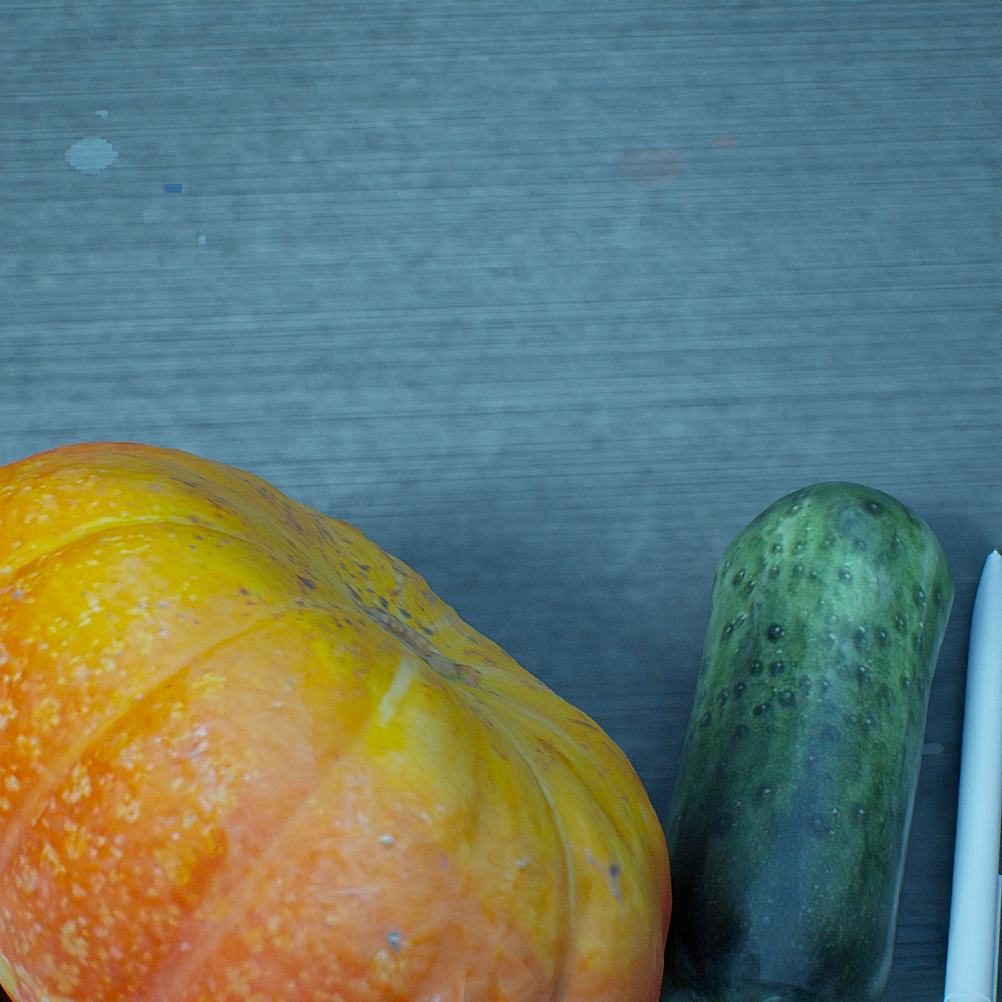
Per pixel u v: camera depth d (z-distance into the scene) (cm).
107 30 78.3
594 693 64.7
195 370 70.6
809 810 56.7
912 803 59.0
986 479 68.7
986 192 74.8
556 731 52.6
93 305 71.9
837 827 56.7
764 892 55.7
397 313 71.9
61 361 70.7
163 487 49.9
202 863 44.5
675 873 57.6
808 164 75.3
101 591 46.9
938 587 61.5
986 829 61.0
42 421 69.5
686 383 70.5
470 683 52.7
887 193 74.7
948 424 69.8
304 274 72.7
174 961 44.7
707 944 55.9
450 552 67.1
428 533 67.5
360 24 78.6
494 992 46.1
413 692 47.9
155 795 44.7
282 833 44.9
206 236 73.5
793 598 60.2
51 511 48.6
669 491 68.4
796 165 75.3
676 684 64.8
